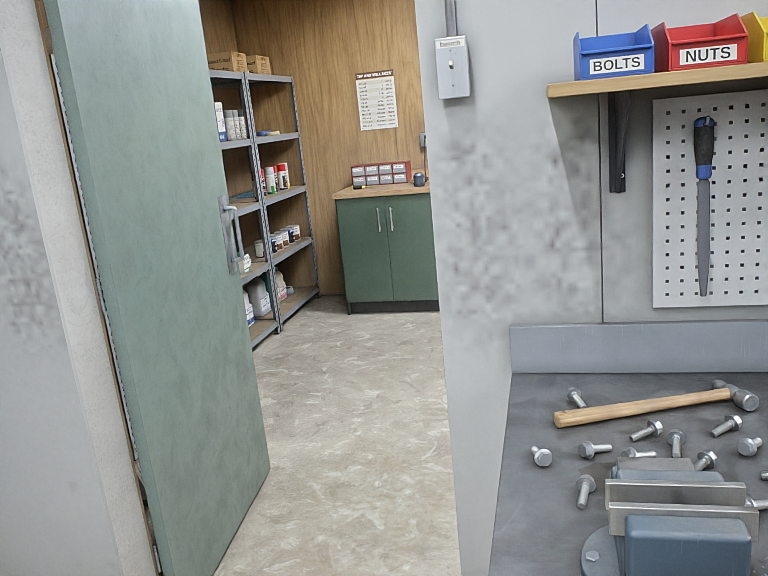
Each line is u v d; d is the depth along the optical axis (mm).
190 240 2206
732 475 918
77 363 1645
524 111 1232
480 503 1469
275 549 2329
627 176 1221
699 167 1125
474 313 1357
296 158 5422
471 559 1512
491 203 1290
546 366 1323
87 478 1710
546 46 1194
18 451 1740
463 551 1511
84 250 1686
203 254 2304
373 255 4846
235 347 2546
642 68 970
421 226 4708
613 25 1160
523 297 1325
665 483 630
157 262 1969
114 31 1805
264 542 2374
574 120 1216
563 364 1314
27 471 1752
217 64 4446
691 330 1240
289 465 2898
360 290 4942
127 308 1784
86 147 1640
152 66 2014
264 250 4637
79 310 1659
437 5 1218
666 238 1214
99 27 1731
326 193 5443
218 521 2281
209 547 2195
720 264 1204
